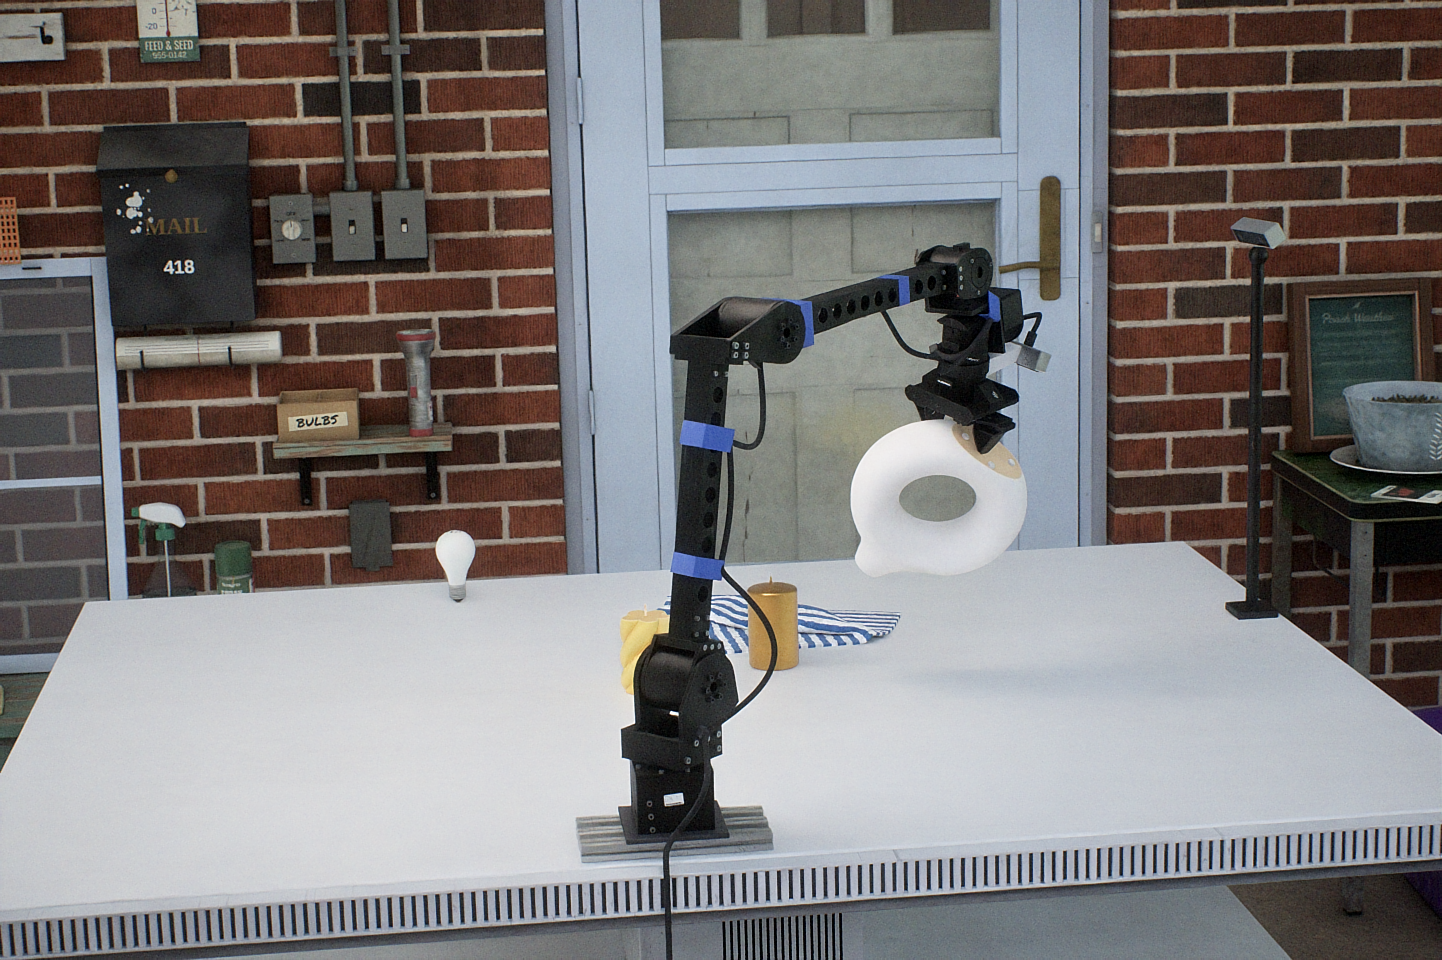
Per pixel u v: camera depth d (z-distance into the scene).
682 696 2.704
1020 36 4.518
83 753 3.130
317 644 3.600
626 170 4.493
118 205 4.290
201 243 4.317
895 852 2.719
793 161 4.521
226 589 4.441
